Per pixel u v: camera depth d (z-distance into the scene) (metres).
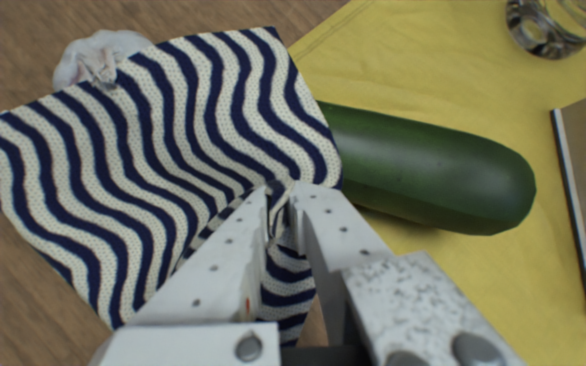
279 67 0.130
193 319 0.058
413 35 0.193
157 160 0.134
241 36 0.133
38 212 0.129
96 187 0.134
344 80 0.179
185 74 0.123
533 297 0.166
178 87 0.123
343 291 0.054
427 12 0.198
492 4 0.207
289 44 0.180
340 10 0.189
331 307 0.067
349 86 0.179
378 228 0.163
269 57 0.132
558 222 0.178
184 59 0.123
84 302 0.138
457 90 0.188
